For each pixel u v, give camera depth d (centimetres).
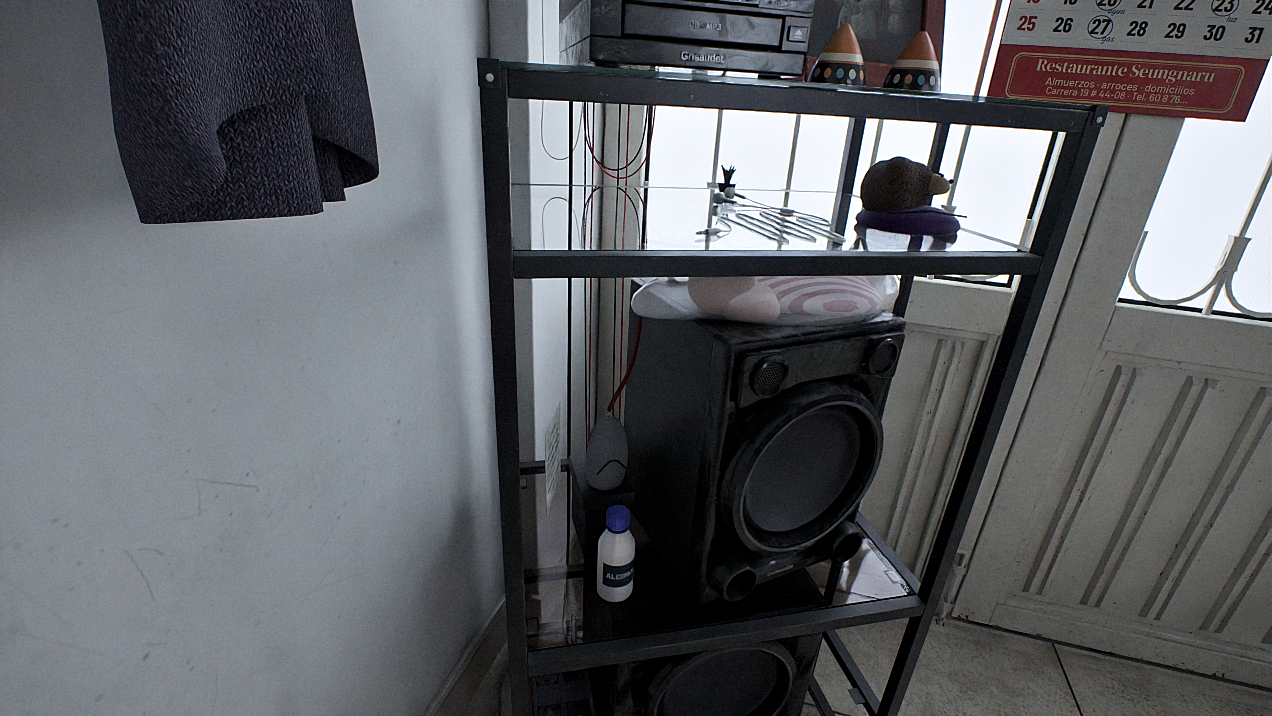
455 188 79.5
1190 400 102.0
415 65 67.6
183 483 48.5
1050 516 118.3
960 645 124.9
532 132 85.2
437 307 80.0
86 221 38.7
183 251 45.4
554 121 91.6
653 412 75.8
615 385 132.4
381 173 65.3
